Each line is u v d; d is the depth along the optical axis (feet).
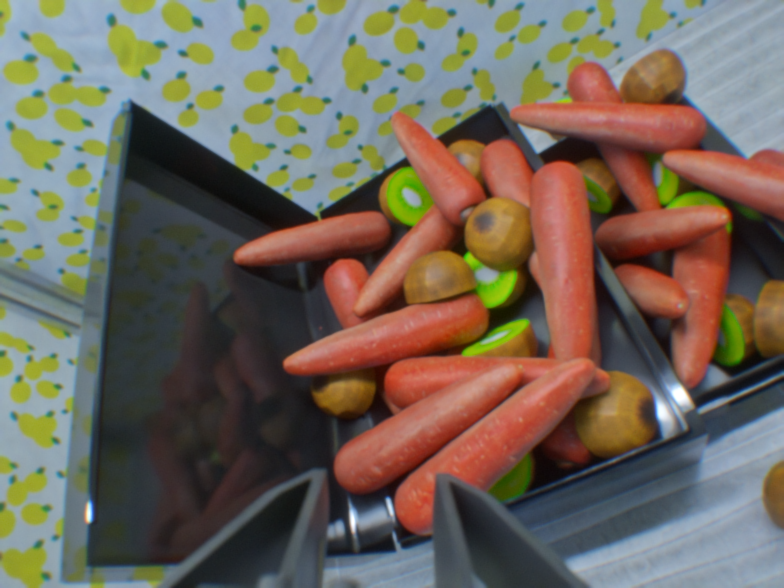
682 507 1.224
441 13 1.552
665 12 1.722
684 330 1.058
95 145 1.610
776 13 1.605
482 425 0.955
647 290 1.053
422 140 1.408
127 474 0.833
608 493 1.206
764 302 1.054
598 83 1.364
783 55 1.536
